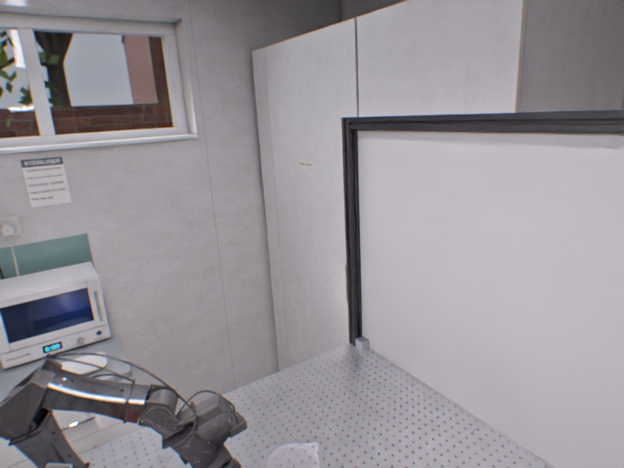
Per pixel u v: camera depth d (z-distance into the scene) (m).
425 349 1.371
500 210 1.049
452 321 1.251
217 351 2.416
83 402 0.773
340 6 2.422
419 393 1.358
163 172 2.058
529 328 1.044
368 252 1.524
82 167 1.863
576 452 1.003
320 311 2.081
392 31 1.352
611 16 1.233
